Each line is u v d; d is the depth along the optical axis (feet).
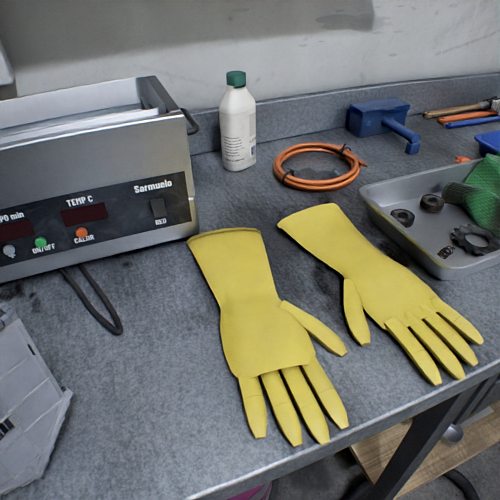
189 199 1.626
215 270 1.538
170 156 1.474
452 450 3.102
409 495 3.480
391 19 2.440
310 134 2.673
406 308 1.390
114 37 1.935
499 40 2.868
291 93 2.513
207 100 2.334
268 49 2.281
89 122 1.334
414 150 2.407
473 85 2.967
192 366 1.276
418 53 2.677
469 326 1.324
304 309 1.458
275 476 1.087
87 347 1.338
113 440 1.090
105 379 1.242
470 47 2.807
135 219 1.582
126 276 1.608
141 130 1.373
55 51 1.866
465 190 1.900
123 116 1.366
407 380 1.227
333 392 1.155
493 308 1.449
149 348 1.333
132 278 1.599
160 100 1.472
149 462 1.044
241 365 1.198
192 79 2.225
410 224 1.812
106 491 0.981
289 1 2.147
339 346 1.299
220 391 1.207
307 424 1.086
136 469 1.028
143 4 1.890
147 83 1.697
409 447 2.176
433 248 1.717
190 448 1.074
